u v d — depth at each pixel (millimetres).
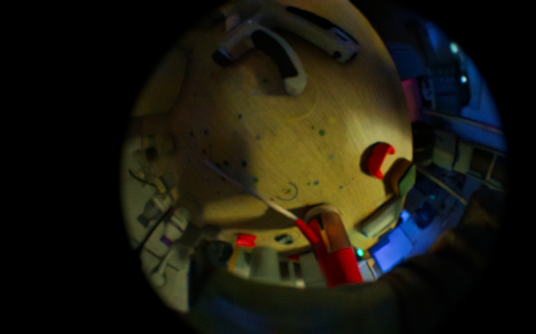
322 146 108
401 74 521
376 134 113
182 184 68
